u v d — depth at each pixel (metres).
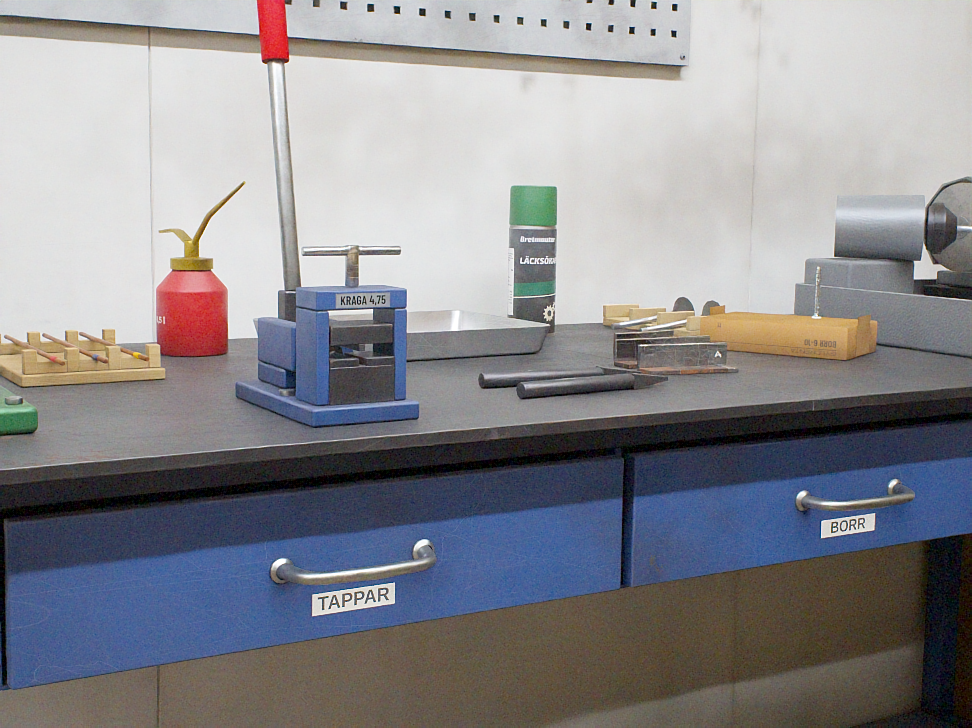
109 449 1.039
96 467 0.998
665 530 1.319
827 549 1.430
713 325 1.737
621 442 1.304
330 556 1.142
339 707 1.923
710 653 2.258
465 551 1.208
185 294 1.572
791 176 2.227
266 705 1.866
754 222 2.200
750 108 2.168
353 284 1.173
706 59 2.114
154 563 1.066
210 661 1.818
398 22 1.829
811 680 2.382
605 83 2.026
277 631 1.126
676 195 2.115
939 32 2.355
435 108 1.890
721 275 2.178
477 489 1.207
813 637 2.372
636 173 2.073
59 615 1.034
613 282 2.075
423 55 1.872
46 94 1.631
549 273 1.843
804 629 2.359
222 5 1.707
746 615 2.289
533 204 1.823
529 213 1.825
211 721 1.829
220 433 1.111
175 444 1.062
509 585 1.235
